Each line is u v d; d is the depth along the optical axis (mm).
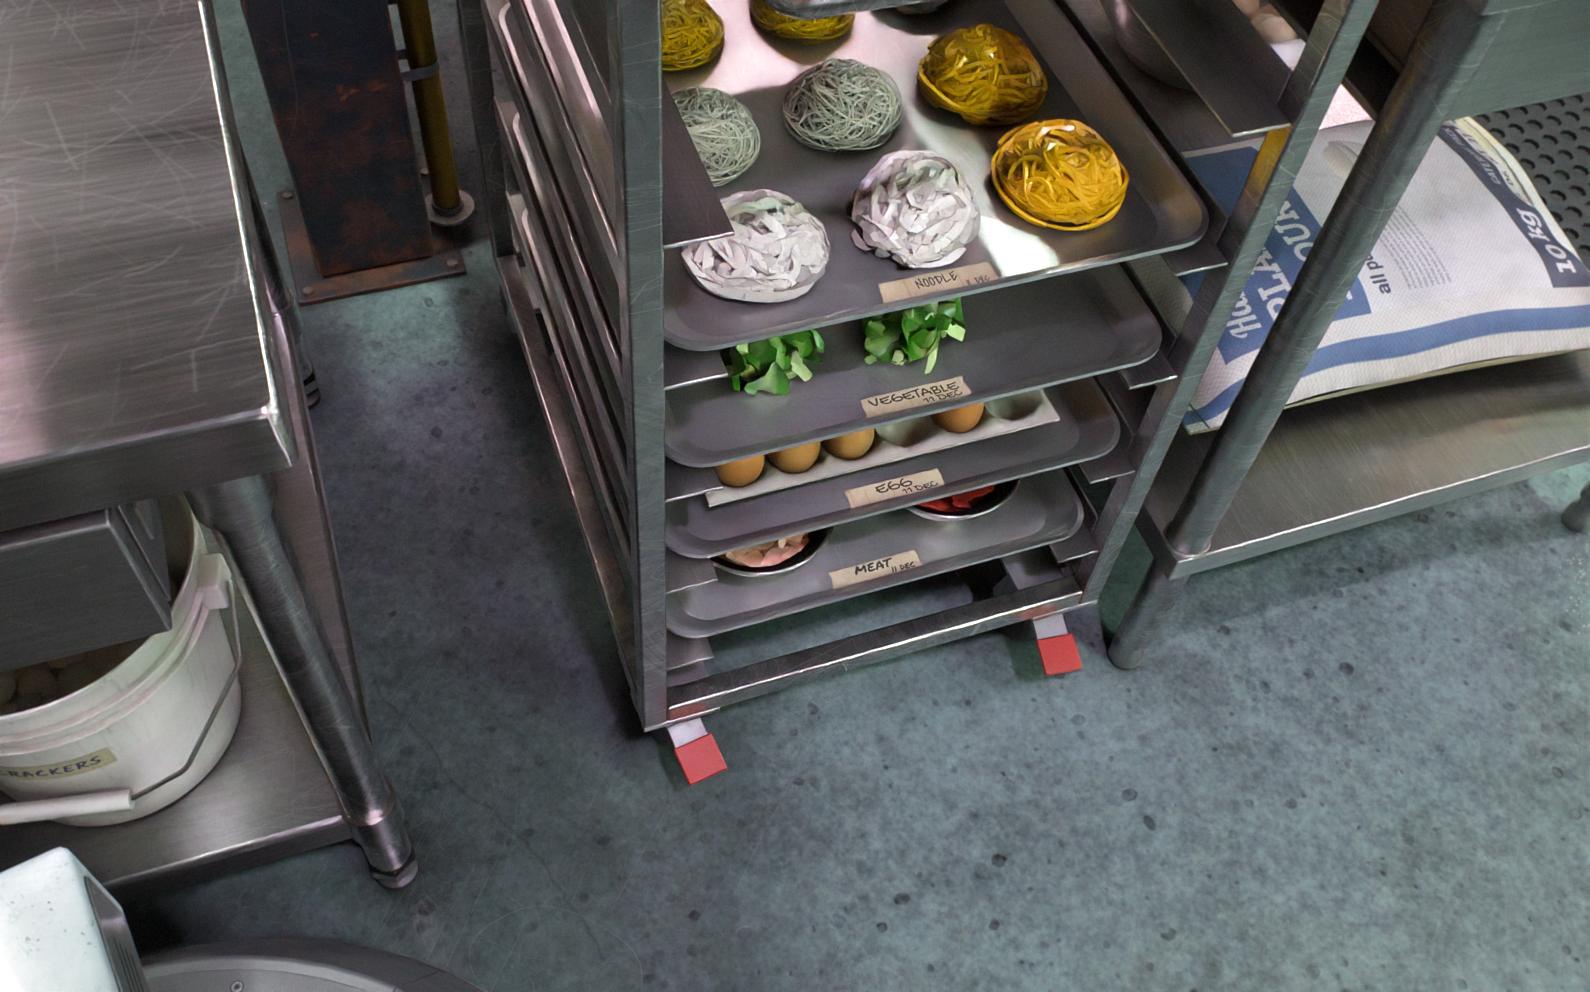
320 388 1586
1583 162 1968
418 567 1456
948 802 1342
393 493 1508
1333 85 842
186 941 1217
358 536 1473
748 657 1420
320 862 1266
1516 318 1339
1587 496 1549
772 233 891
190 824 1114
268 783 1139
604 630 1427
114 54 833
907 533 1248
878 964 1246
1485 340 1338
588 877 1275
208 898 1240
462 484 1521
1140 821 1344
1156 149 993
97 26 847
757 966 1238
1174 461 1325
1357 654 1472
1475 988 1270
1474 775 1398
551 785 1324
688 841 1301
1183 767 1381
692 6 1033
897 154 944
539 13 1050
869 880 1291
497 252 1501
